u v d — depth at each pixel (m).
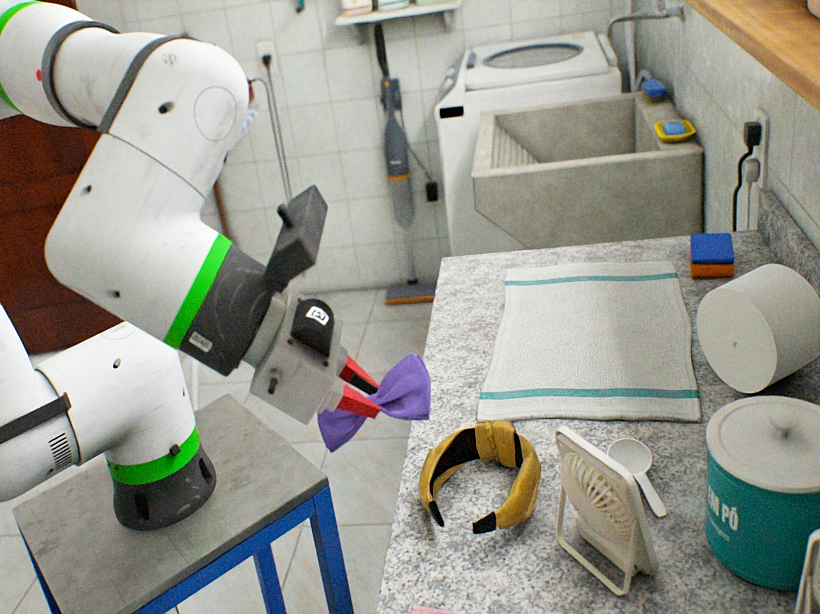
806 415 0.824
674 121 2.150
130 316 0.700
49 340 3.666
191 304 0.690
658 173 2.042
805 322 1.021
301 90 3.441
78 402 1.029
